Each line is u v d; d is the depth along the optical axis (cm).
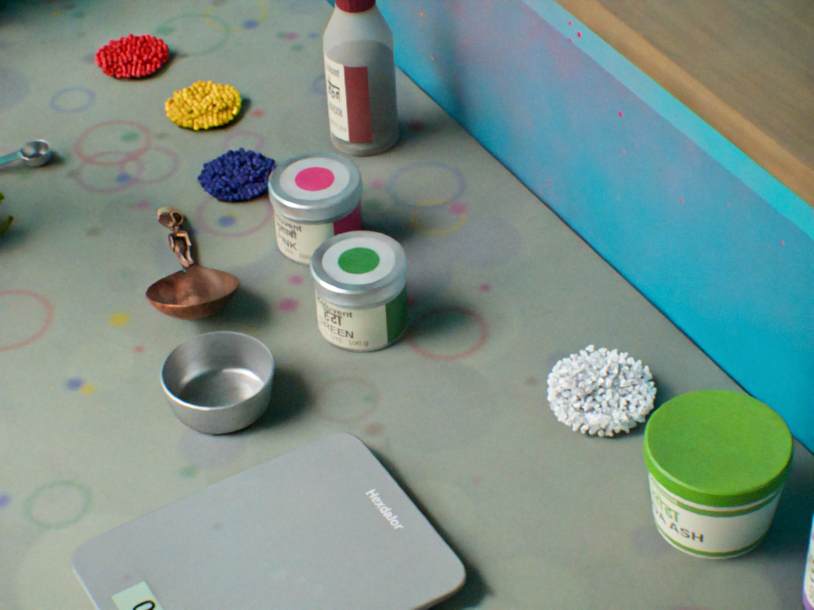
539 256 151.8
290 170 151.4
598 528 130.2
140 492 134.5
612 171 145.8
